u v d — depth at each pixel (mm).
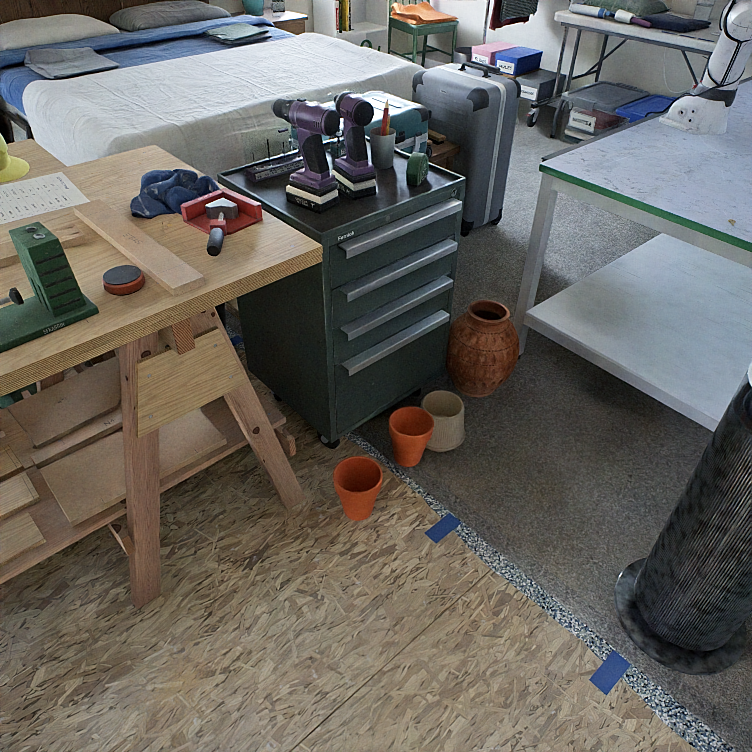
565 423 2113
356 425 1904
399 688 1440
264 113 2560
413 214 1584
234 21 3683
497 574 1670
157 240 1297
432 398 2022
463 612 1586
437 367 2062
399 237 1597
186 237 1309
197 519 1796
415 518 1807
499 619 1572
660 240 2629
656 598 1461
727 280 2389
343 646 1515
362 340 1710
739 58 1952
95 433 1588
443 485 1901
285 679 1453
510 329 2068
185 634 1533
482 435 2066
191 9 3726
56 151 2719
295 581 1647
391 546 1733
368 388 1848
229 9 4337
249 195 1578
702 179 1815
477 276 2835
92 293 1142
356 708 1406
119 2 3811
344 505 1749
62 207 1408
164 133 2332
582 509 1838
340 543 1739
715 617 1368
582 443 2043
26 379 995
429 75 2824
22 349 1013
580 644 1525
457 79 2766
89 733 1360
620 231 3186
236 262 1232
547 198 1939
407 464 1933
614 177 1819
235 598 1608
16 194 1457
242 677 1456
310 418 1897
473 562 1697
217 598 1608
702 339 2097
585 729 1377
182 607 1588
